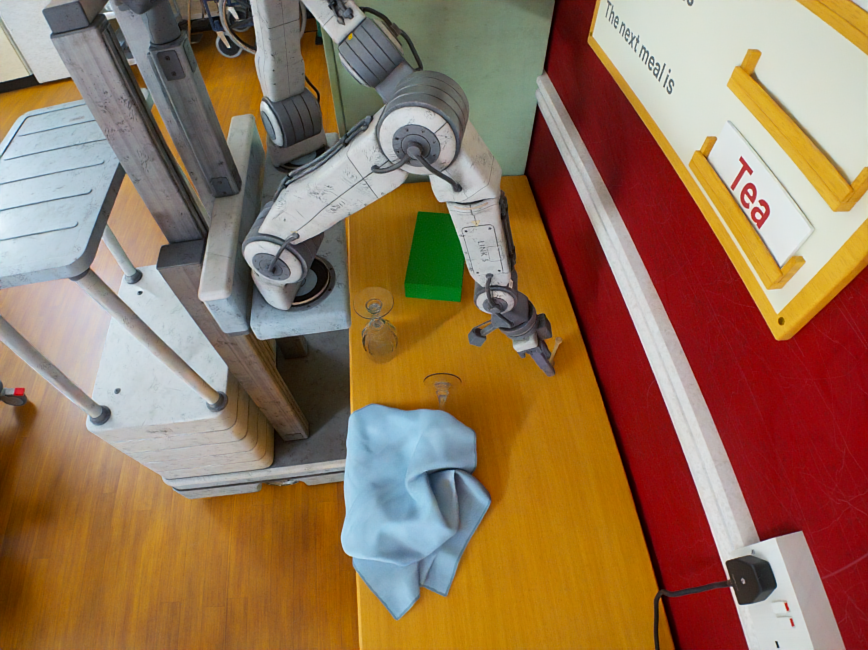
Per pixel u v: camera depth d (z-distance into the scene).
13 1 2.663
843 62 0.307
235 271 0.763
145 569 1.413
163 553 1.443
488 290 0.679
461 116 0.490
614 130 0.744
